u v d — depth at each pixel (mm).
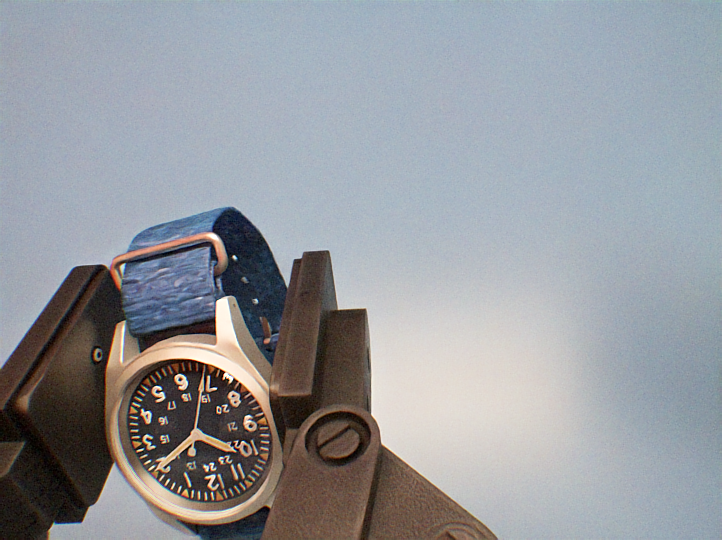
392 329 268
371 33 349
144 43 349
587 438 245
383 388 256
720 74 330
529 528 231
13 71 342
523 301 272
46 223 296
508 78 332
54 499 98
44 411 93
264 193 301
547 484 237
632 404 251
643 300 271
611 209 293
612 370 257
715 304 270
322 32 350
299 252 286
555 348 262
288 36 349
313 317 98
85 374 106
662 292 273
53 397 96
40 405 92
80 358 104
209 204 299
